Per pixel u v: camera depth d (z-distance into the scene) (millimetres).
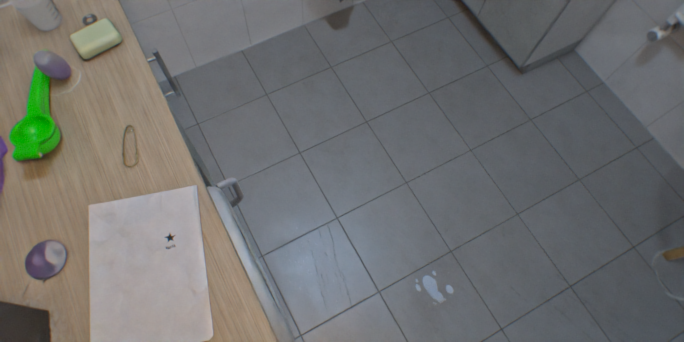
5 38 754
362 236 1563
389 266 1525
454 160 1690
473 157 1697
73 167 666
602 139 1746
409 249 1551
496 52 1895
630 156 1720
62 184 655
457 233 1579
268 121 1730
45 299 592
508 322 1466
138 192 654
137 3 1423
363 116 1752
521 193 1646
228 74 1809
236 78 1803
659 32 1466
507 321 1467
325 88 1798
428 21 1949
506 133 1743
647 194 1660
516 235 1583
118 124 697
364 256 1536
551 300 1498
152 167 670
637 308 1497
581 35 1792
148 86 726
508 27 1719
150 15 1487
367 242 1556
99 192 652
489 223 1597
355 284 1498
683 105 1593
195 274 609
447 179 1658
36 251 610
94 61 741
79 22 772
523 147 1721
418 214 1602
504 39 1769
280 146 1690
